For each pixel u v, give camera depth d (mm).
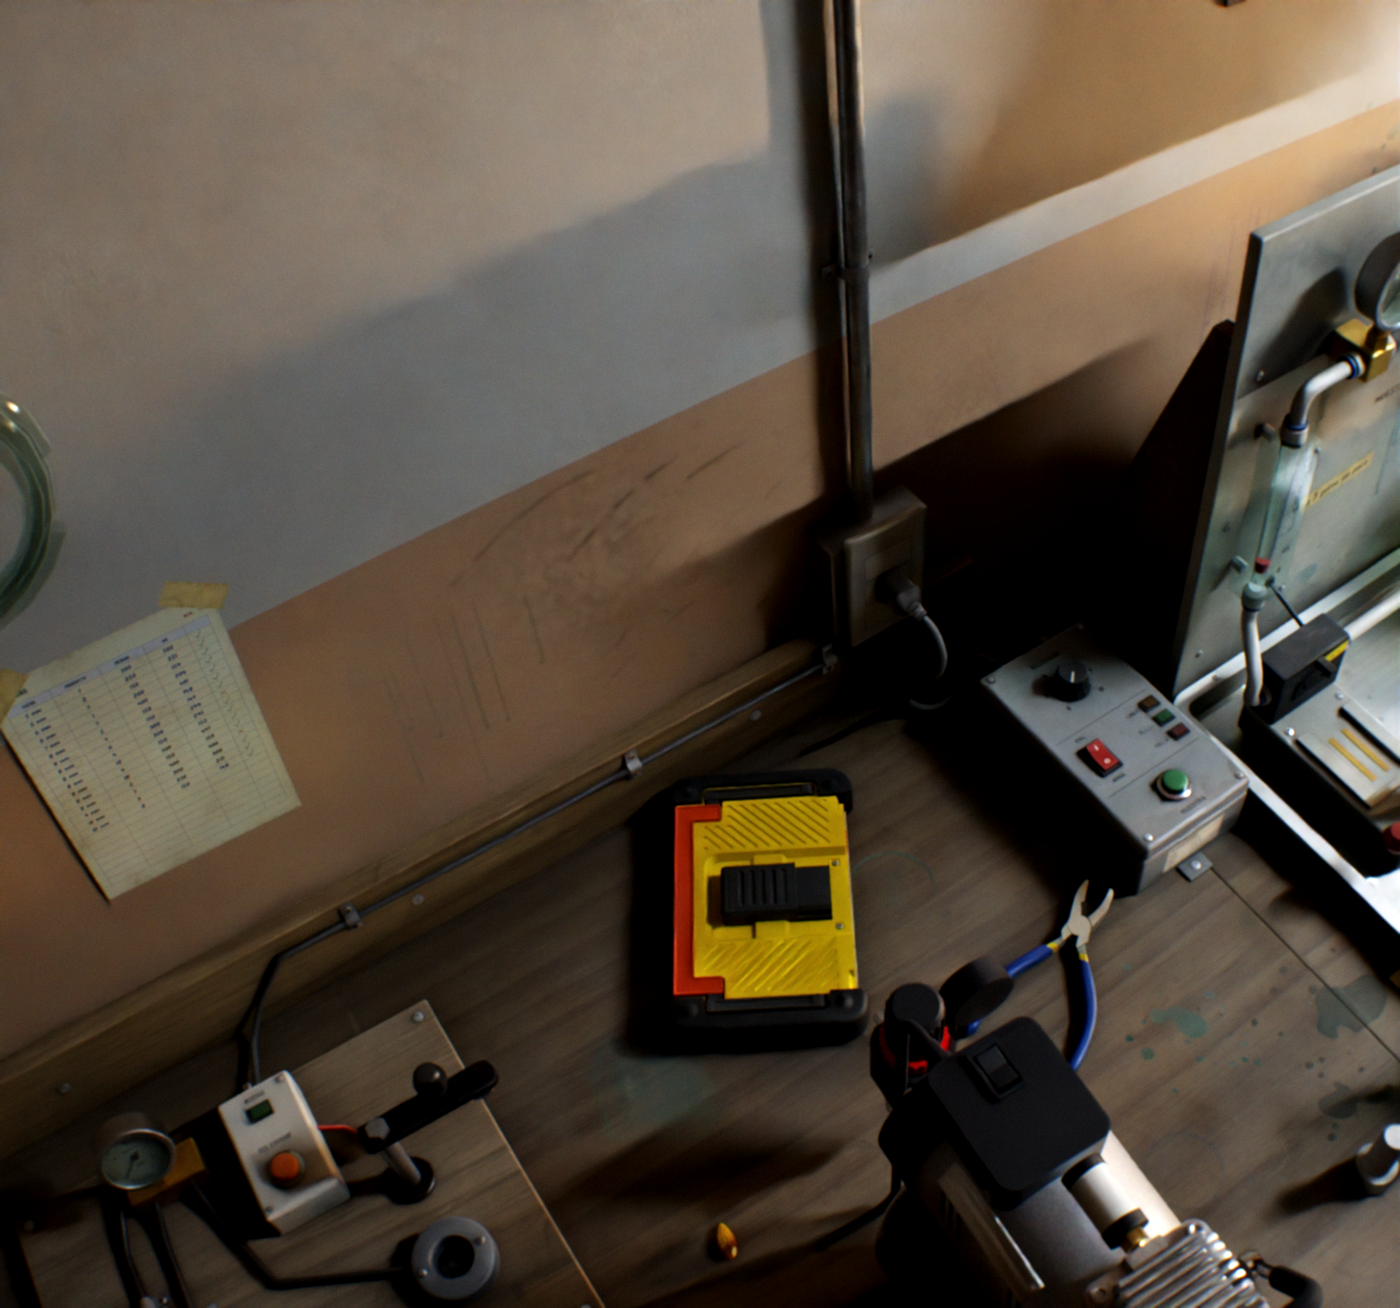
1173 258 1144
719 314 924
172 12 621
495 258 807
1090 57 953
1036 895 1083
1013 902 1081
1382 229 912
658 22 765
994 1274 671
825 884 1067
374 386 817
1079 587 1246
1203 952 1035
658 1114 995
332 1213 947
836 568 1096
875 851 1123
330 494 847
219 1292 913
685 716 1119
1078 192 1033
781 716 1187
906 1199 798
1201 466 1024
